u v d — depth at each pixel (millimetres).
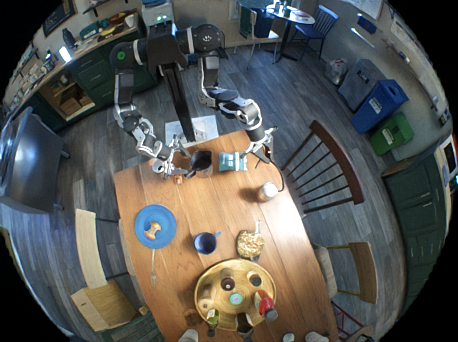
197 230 708
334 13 1494
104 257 1268
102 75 1425
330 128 1787
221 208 760
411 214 1103
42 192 1085
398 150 1579
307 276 629
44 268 1093
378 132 1548
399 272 1118
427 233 821
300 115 1837
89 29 1087
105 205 1451
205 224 718
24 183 838
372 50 1372
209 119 1228
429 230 795
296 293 602
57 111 1489
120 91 543
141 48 469
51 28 739
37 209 974
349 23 1445
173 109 1846
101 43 1082
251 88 1970
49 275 1074
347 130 1788
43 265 1106
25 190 841
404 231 1210
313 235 1376
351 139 1743
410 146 1357
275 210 740
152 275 626
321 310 557
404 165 1245
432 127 909
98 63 1280
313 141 1717
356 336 488
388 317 847
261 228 712
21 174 805
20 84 887
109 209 1439
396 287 1040
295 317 555
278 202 753
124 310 978
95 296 826
